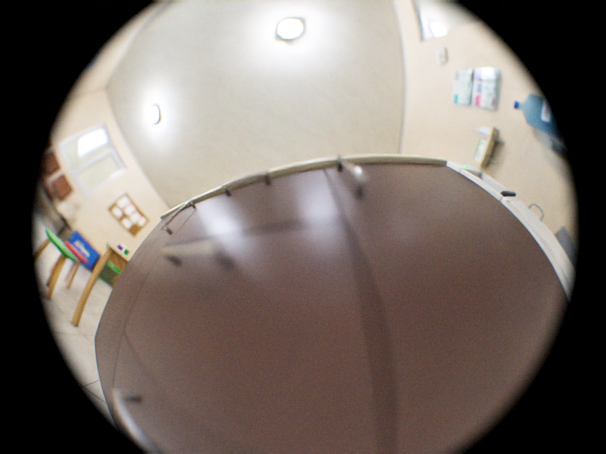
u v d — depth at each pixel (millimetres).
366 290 86
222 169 1758
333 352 55
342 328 65
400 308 64
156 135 971
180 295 98
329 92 1014
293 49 572
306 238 129
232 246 143
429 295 61
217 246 99
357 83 879
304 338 65
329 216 148
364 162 278
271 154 1658
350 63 682
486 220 76
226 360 54
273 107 1156
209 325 75
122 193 920
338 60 671
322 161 284
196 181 1849
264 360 56
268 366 53
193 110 941
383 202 148
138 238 1348
